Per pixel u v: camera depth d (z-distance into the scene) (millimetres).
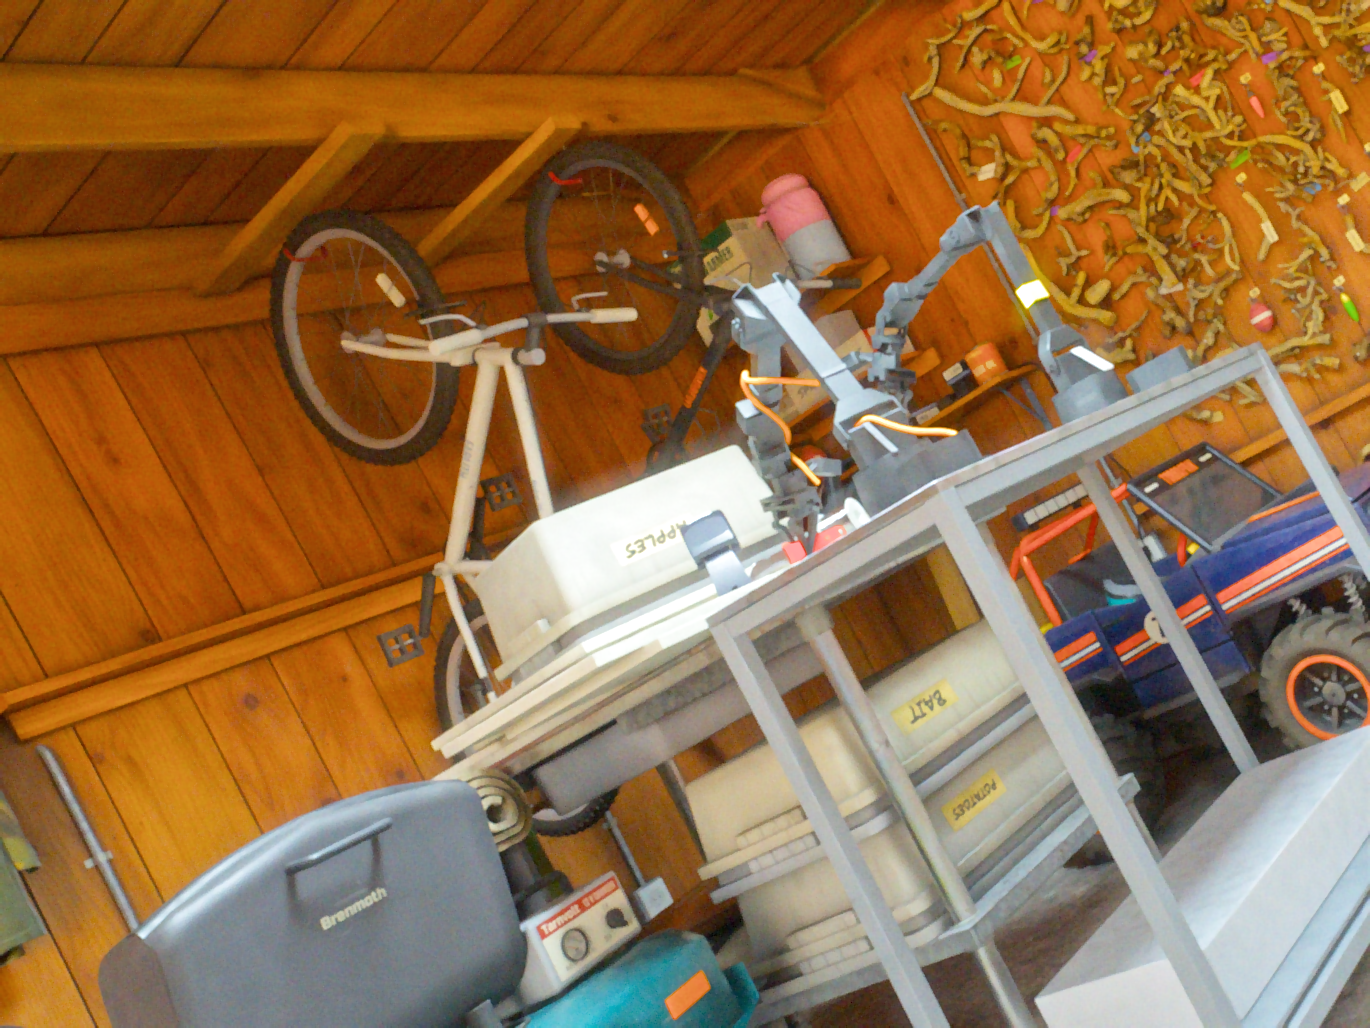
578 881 4017
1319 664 3557
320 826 1830
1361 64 4026
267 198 4111
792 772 1969
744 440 5221
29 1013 3072
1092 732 2730
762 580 2236
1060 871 4141
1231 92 4272
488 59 3963
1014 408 4902
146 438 3710
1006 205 4740
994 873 2453
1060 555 4943
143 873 3304
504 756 2765
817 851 2380
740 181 5376
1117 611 3917
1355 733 2507
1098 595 4240
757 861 2459
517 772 2718
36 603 3385
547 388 4671
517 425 4524
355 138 3535
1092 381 2481
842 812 2334
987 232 2543
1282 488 4471
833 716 2381
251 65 3477
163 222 3974
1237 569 3701
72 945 3165
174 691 3501
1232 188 4335
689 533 2329
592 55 4227
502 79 4055
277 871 1760
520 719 2191
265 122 3444
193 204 3956
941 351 5002
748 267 5077
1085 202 4523
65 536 3486
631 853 4170
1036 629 2740
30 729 3256
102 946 3199
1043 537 4027
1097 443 2049
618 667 2061
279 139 3457
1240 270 4326
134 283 3870
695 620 2071
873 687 2481
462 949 1953
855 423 2070
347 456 4069
